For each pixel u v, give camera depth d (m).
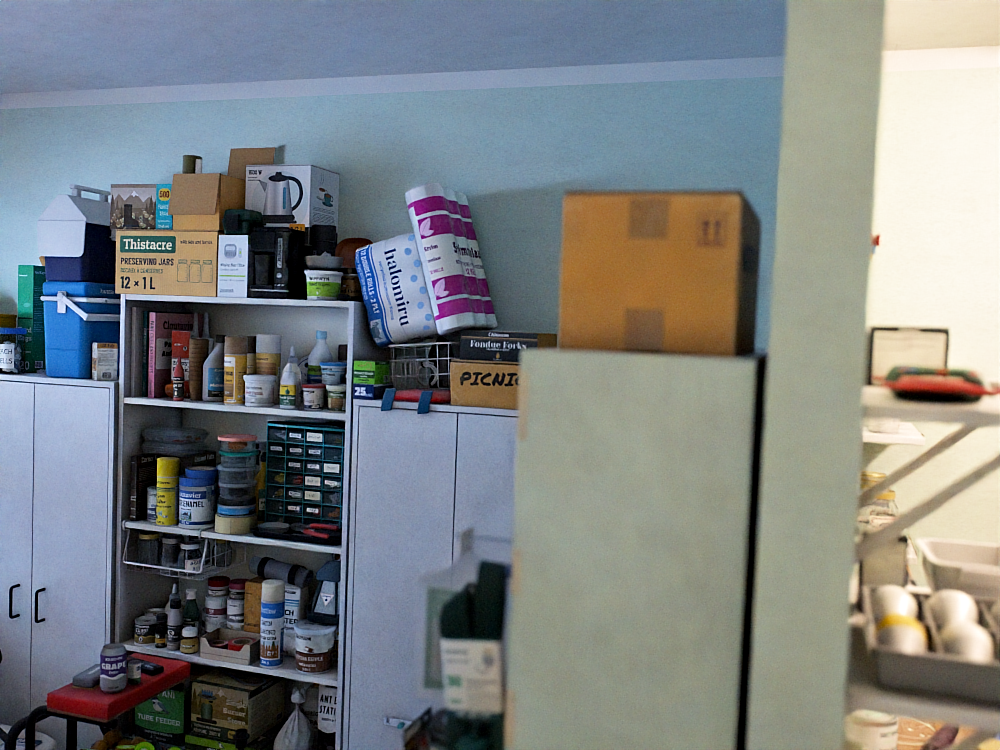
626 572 1.154
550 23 2.377
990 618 1.230
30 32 2.634
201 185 2.831
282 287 2.755
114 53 2.816
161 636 2.952
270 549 3.127
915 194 2.486
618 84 2.719
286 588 2.933
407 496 2.635
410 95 2.921
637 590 1.151
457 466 2.585
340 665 2.739
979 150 2.435
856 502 1.050
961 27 2.284
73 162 3.329
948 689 1.066
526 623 1.197
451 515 2.596
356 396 2.681
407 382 2.961
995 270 2.434
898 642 1.128
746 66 2.607
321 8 2.331
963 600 1.264
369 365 2.671
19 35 2.668
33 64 2.982
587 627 1.172
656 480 1.138
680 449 1.128
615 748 1.167
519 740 1.206
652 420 1.137
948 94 2.452
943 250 2.470
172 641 2.935
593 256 1.224
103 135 3.285
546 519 1.183
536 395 1.181
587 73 2.746
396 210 2.950
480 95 2.850
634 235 1.205
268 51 2.730
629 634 1.156
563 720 1.186
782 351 1.068
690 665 1.134
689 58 2.634
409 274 2.677
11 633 3.098
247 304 3.033
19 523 3.070
